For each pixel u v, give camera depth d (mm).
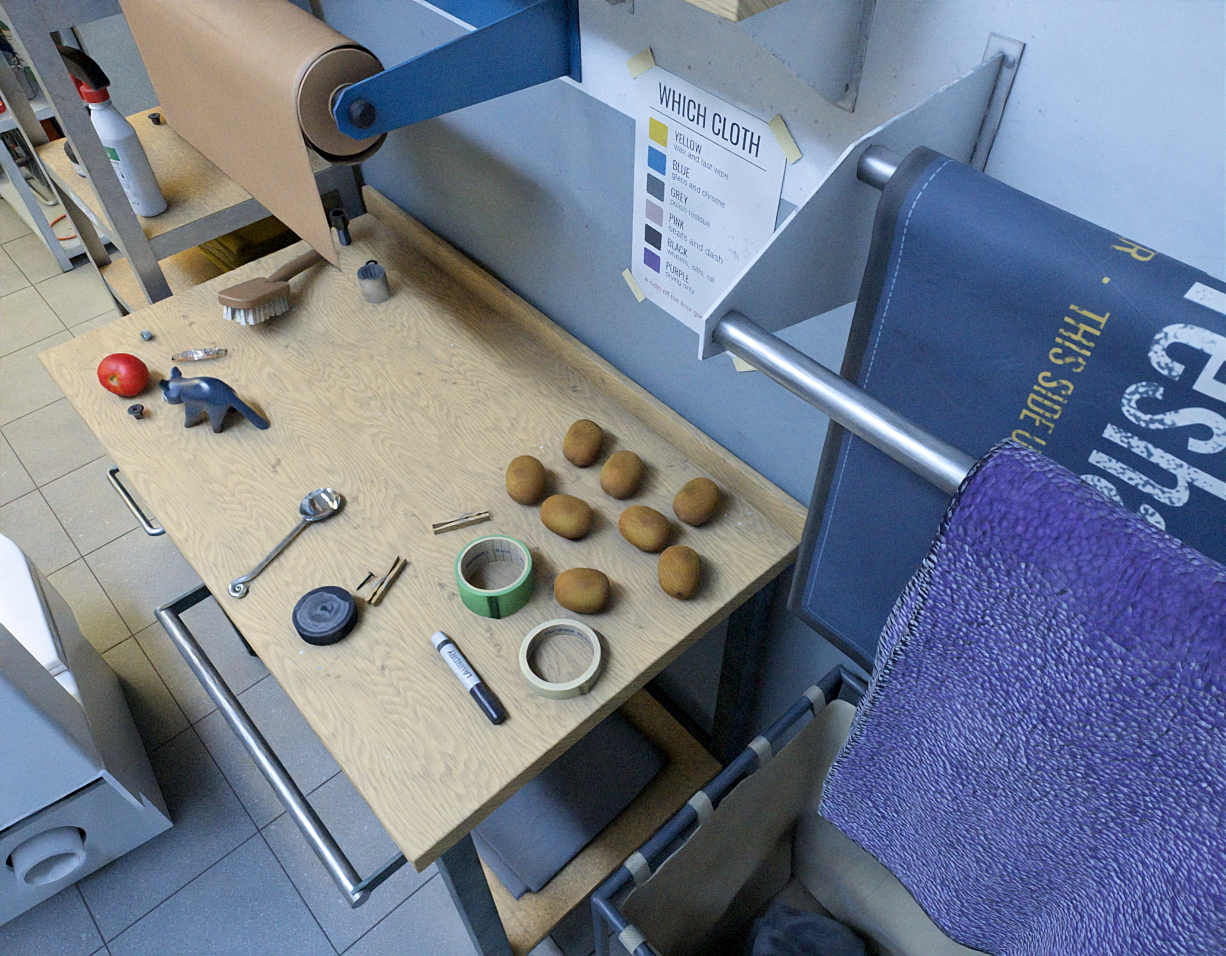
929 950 1346
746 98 874
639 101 987
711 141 935
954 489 520
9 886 1625
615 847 1527
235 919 1683
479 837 1532
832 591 886
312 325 1434
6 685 1238
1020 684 536
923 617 557
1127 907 564
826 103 808
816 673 1350
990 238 556
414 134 1419
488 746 969
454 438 1270
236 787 1847
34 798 1405
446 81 943
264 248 1711
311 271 1527
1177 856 512
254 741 1044
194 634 2083
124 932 1671
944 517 500
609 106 1032
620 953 1642
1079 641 481
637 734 1633
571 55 1030
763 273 612
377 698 1007
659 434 1266
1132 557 454
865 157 611
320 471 1230
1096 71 628
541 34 990
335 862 955
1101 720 498
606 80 1013
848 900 1480
